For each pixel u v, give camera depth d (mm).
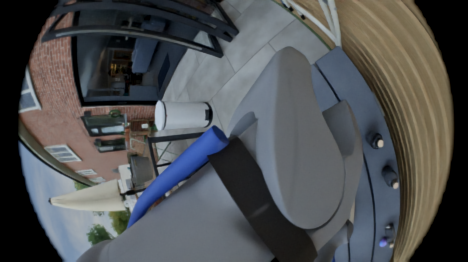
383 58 177
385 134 210
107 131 2931
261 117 52
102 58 3735
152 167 1092
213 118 1570
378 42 156
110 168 5362
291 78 56
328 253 155
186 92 2009
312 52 783
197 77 1775
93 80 3010
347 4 160
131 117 2875
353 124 71
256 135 52
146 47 3083
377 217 189
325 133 52
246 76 1209
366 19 138
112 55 5067
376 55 205
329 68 315
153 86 3593
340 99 305
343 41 383
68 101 1134
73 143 2026
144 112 2992
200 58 1718
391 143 194
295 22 818
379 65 220
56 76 576
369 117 247
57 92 765
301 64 71
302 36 808
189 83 1936
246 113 75
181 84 2134
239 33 1221
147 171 1078
